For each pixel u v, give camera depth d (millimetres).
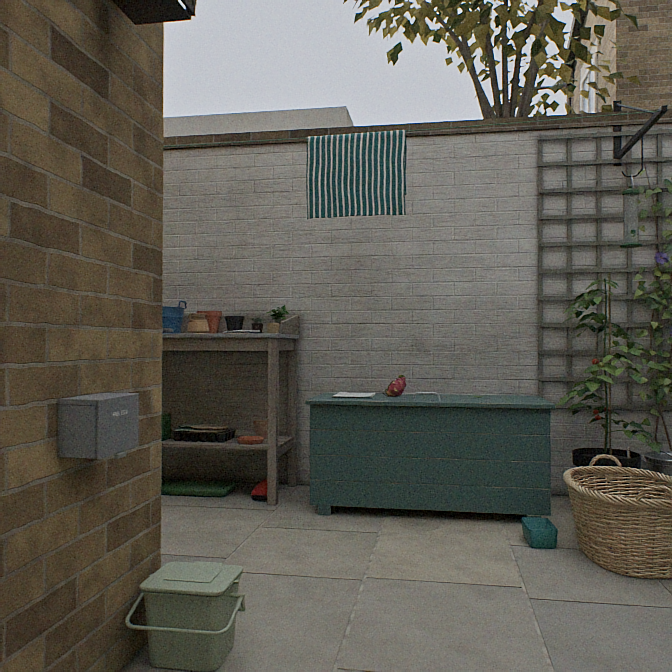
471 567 2202
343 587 2017
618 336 3026
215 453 3574
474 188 3356
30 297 1171
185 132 5756
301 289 3505
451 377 3361
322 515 2868
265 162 3550
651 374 3164
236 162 3578
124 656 1519
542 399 2912
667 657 1569
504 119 3324
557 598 1932
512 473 2728
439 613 1822
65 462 1280
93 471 1384
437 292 3380
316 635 1684
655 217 3171
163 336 3134
